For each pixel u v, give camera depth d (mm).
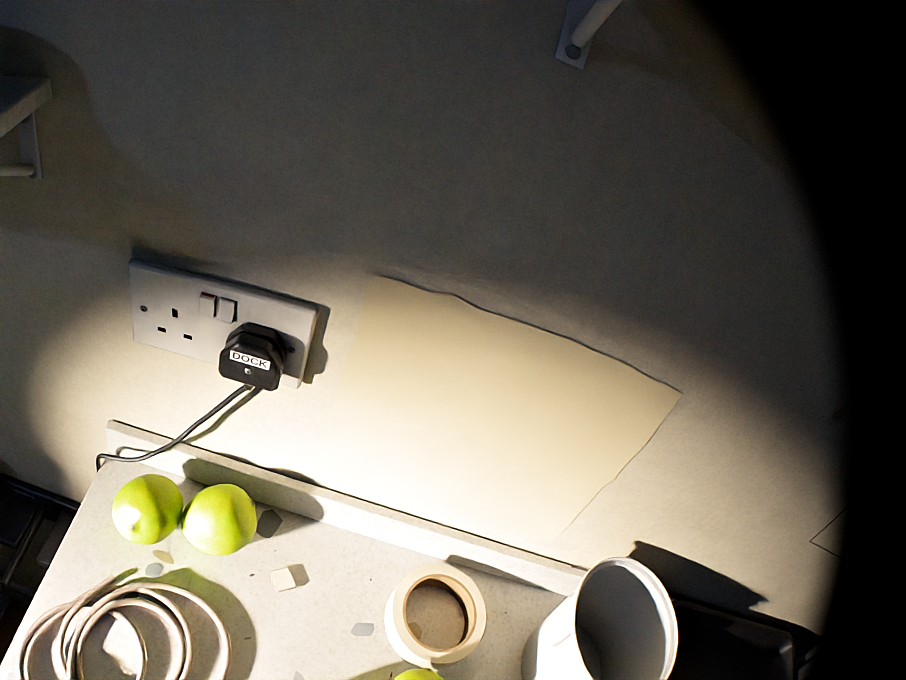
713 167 214
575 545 518
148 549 607
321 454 559
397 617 539
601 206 277
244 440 590
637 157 241
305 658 541
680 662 497
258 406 543
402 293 391
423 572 565
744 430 323
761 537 384
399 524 577
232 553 581
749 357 282
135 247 451
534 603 563
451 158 303
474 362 409
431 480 528
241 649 547
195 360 527
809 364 248
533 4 209
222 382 536
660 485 410
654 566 489
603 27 197
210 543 565
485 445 467
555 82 237
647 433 377
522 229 316
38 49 337
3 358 633
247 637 554
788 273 221
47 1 306
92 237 457
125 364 566
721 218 232
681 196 241
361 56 277
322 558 602
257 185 371
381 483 559
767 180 194
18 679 518
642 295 303
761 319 257
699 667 488
